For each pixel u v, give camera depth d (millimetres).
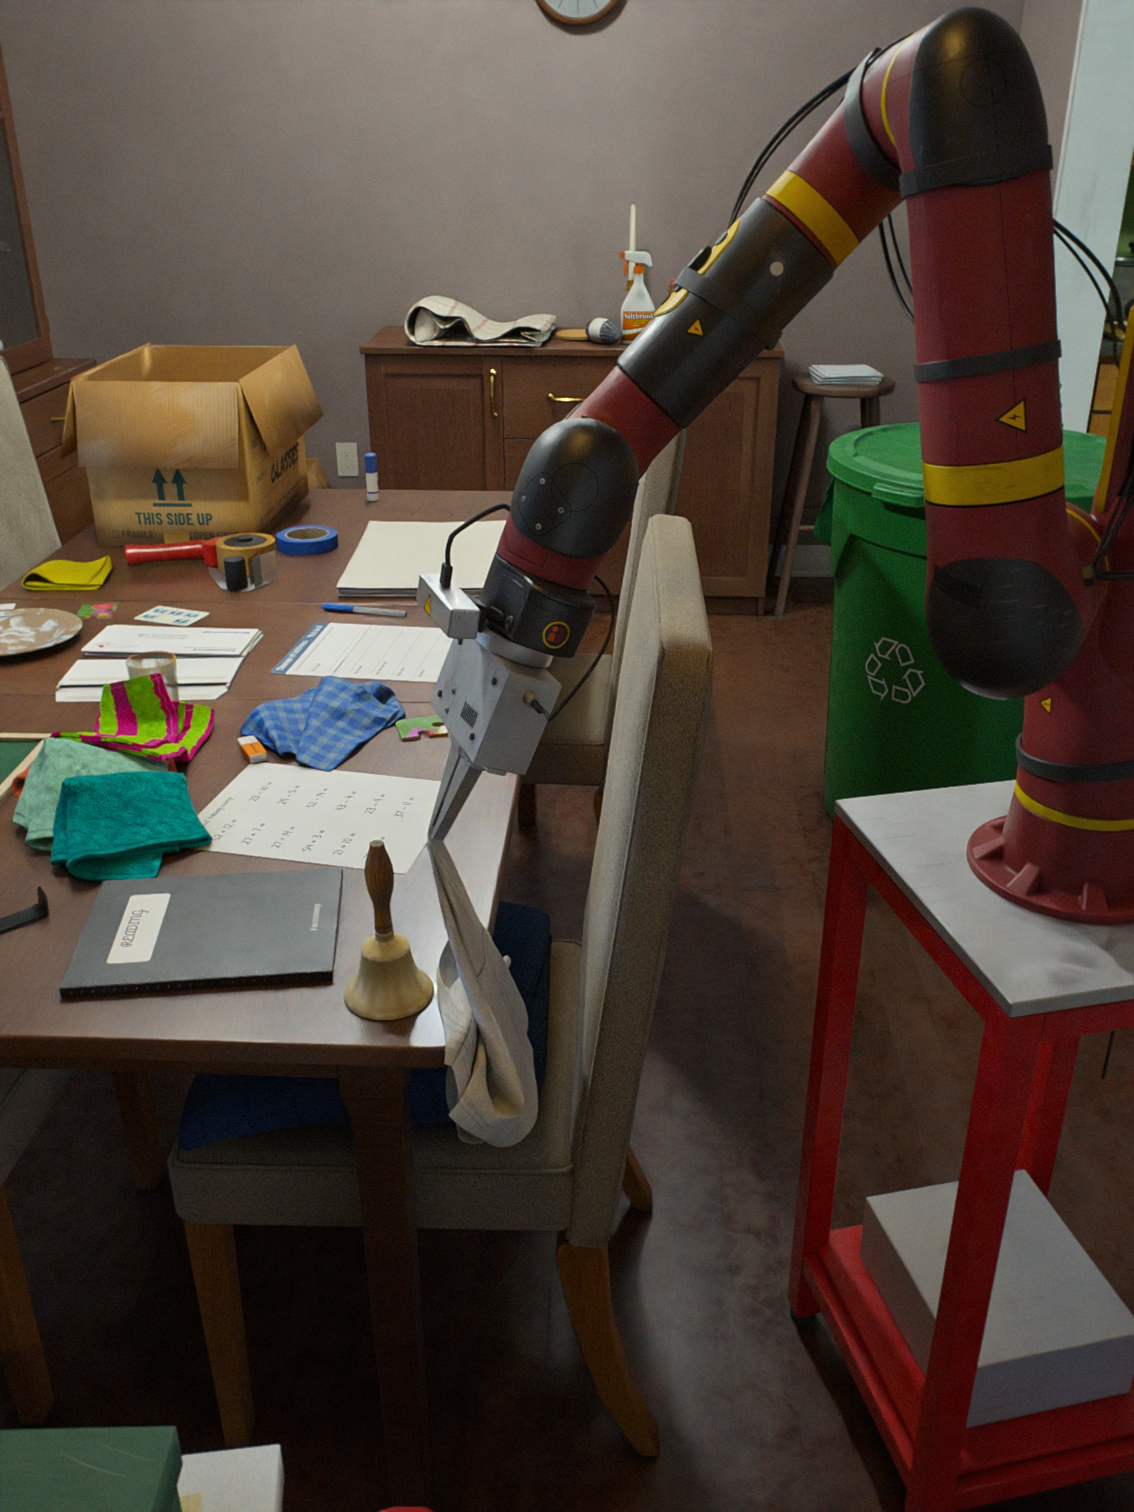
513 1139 1269
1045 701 1251
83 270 4419
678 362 1127
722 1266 1891
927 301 971
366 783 1594
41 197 4324
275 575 2323
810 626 4281
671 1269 1886
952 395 981
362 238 4337
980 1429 1490
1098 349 3760
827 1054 1591
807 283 1109
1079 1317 1507
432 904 1351
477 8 4034
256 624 2100
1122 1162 2081
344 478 4690
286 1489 1582
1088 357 3767
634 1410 1584
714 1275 1876
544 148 4196
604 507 1031
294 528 2501
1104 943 1220
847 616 2833
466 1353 1756
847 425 4534
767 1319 1807
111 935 1278
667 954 2597
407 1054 1145
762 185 4216
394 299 4417
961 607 1043
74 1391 1703
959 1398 1359
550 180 4236
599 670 2694
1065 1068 1696
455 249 4339
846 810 1454
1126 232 4230
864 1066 2291
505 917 1751
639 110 4137
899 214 4236
